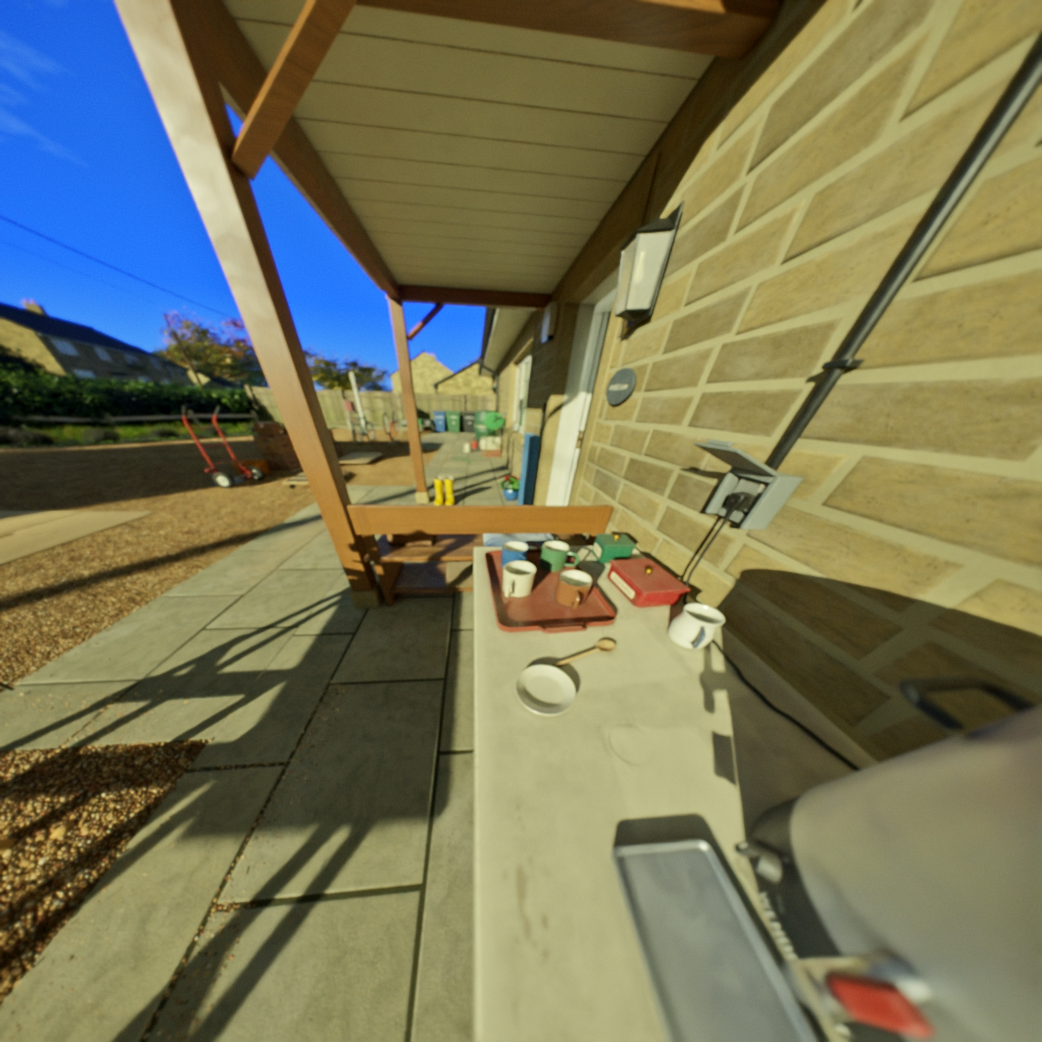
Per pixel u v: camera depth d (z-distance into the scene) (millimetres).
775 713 487
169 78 582
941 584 396
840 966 187
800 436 555
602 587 819
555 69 775
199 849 730
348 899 664
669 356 938
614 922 283
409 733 1003
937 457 398
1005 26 342
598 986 252
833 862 237
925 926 181
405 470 4985
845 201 489
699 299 810
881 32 445
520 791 378
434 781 878
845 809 247
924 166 404
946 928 173
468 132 962
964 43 371
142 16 542
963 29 371
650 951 267
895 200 432
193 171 655
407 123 937
